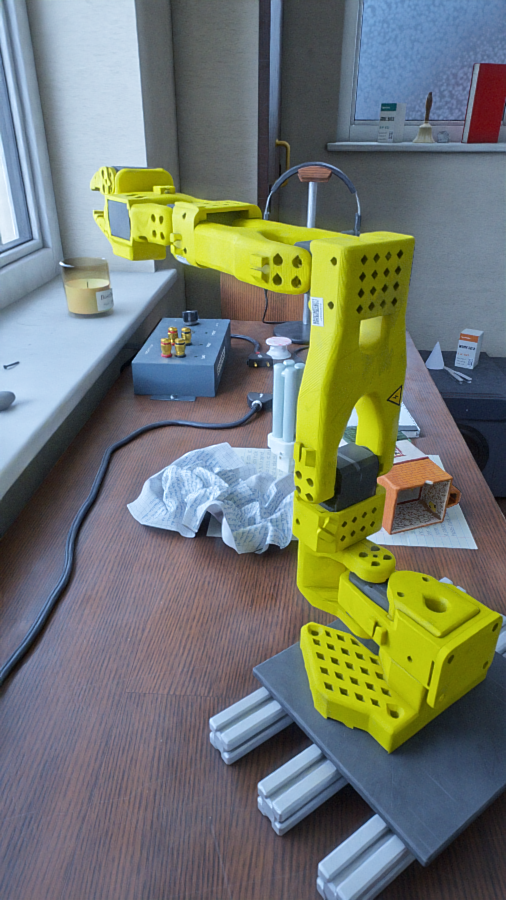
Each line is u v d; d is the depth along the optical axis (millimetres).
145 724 370
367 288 290
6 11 977
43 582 482
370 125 2313
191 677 401
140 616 450
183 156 1406
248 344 1007
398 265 297
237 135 1379
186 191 1441
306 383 314
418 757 324
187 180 1430
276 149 1847
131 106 1074
